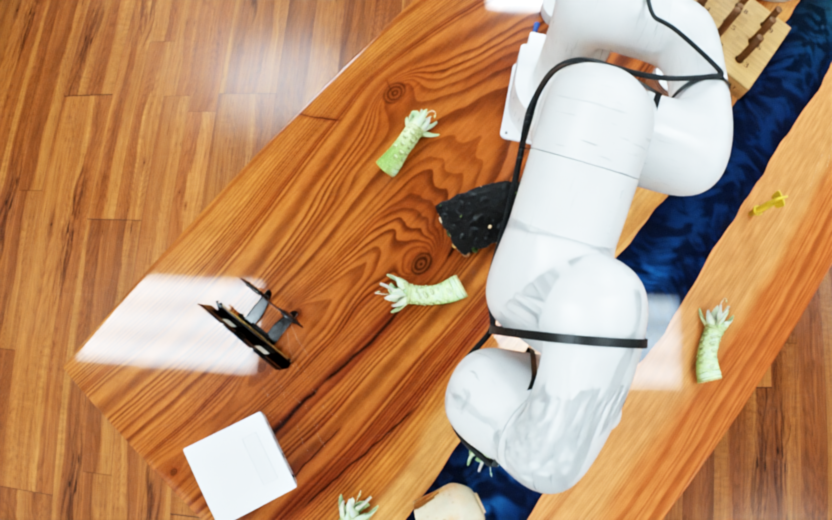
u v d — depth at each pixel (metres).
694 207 0.754
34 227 1.566
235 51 1.676
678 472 0.679
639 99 0.323
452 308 0.731
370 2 1.704
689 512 1.362
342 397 0.709
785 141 0.774
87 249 1.548
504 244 0.375
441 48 0.814
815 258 0.735
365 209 0.762
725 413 0.693
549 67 0.633
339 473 0.688
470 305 0.731
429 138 0.783
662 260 0.739
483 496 0.679
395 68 0.808
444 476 0.685
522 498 0.677
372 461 0.691
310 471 0.689
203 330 0.730
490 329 0.391
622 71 0.336
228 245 0.755
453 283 0.706
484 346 0.719
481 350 0.408
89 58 1.689
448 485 0.644
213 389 0.713
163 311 0.737
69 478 1.408
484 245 0.727
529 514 0.673
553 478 0.341
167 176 1.590
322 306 0.734
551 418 0.327
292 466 0.691
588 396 0.322
